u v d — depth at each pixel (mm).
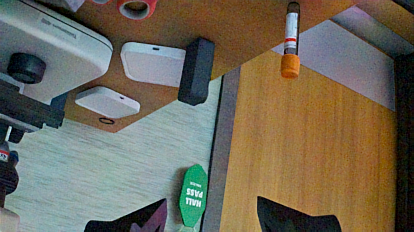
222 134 1132
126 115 764
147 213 212
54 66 529
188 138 1089
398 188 1673
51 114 484
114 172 965
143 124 1032
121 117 827
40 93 629
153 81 614
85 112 831
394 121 1778
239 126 1327
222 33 494
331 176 1491
